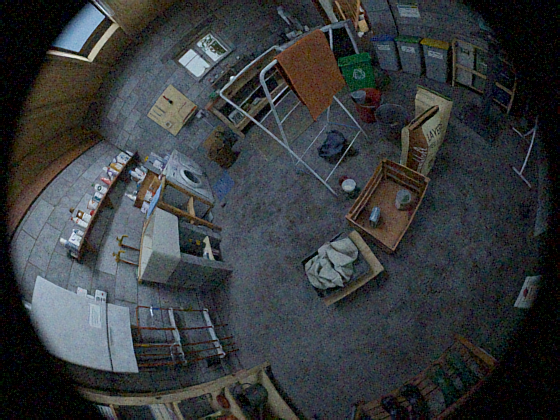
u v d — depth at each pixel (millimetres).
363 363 581
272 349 955
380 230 933
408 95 1122
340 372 618
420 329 493
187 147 2690
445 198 702
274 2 1457
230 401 425
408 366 391
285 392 679
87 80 581
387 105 1001
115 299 643
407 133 632
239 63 2186
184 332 939
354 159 1278
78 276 435
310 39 448
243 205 1884
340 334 779
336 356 704
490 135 419
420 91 648
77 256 497
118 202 1314
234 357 1035
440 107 558
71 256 450
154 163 1988
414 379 273
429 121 532
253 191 1882
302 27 1781
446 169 739
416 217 812
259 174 1953
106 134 1542
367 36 2185
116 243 996
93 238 765
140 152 2171
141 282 959
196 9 1065
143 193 1666
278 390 712
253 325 1151
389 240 870
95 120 1248
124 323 449
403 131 682
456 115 714
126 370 219
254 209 1743
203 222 1729
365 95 1246
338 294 768
